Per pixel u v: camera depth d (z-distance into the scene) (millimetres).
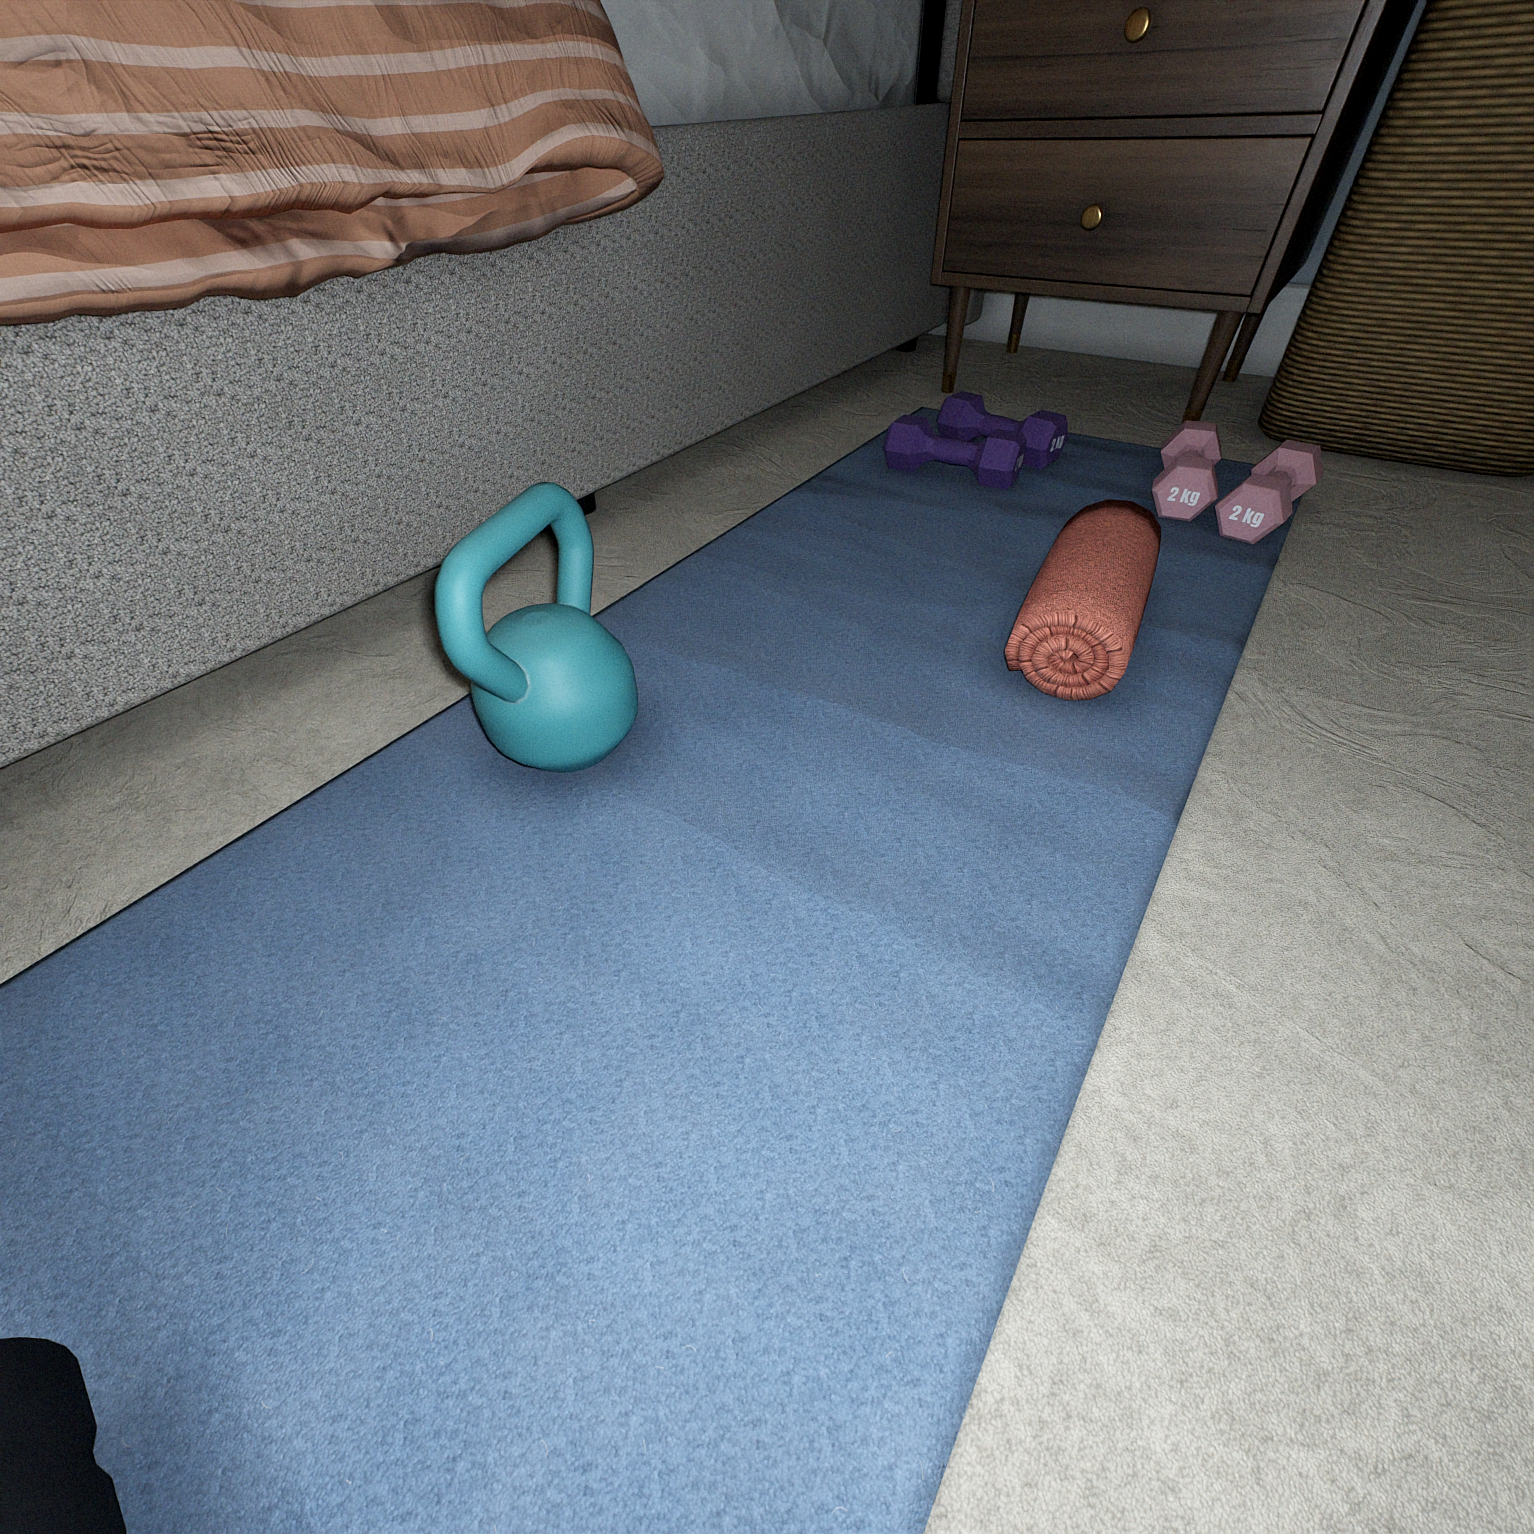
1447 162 836
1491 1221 353
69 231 444
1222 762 589
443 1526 282
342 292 612
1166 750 592
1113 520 711
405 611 796
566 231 752
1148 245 1006
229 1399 312
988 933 468
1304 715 629
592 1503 285
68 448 516
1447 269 883
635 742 616
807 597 787
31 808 584
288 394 608
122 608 574
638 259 836
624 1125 387
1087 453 1068
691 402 995
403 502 722
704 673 688
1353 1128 384
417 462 718
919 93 1221
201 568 606
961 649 706
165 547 581
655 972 454
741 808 556
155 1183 374
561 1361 317
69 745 640
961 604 767
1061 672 633
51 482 515
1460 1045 415
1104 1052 416
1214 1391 309
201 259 488
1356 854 517
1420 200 864
